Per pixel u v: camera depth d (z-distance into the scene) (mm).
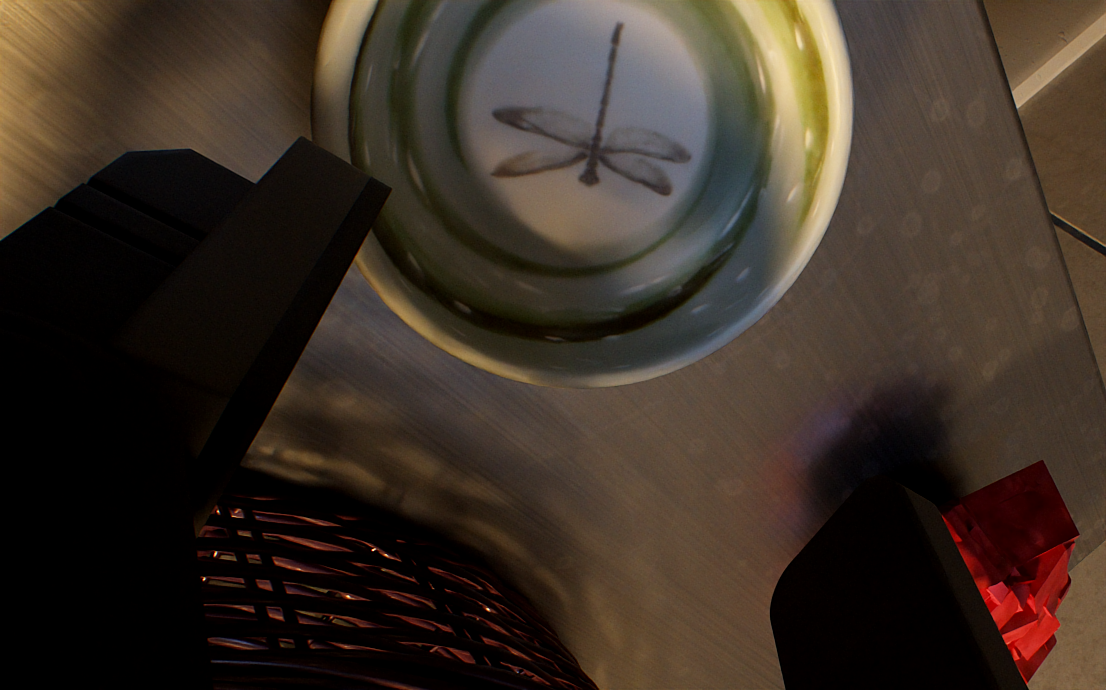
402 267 156
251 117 149
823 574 99
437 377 193
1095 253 675
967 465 313
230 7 140
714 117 182
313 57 149
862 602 91
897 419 279
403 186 156
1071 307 292
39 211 142
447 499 211
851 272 236
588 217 181
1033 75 787
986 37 215
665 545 258
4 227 141
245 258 51
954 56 214
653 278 194
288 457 186
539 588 243
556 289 184
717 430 243
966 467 313
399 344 184
